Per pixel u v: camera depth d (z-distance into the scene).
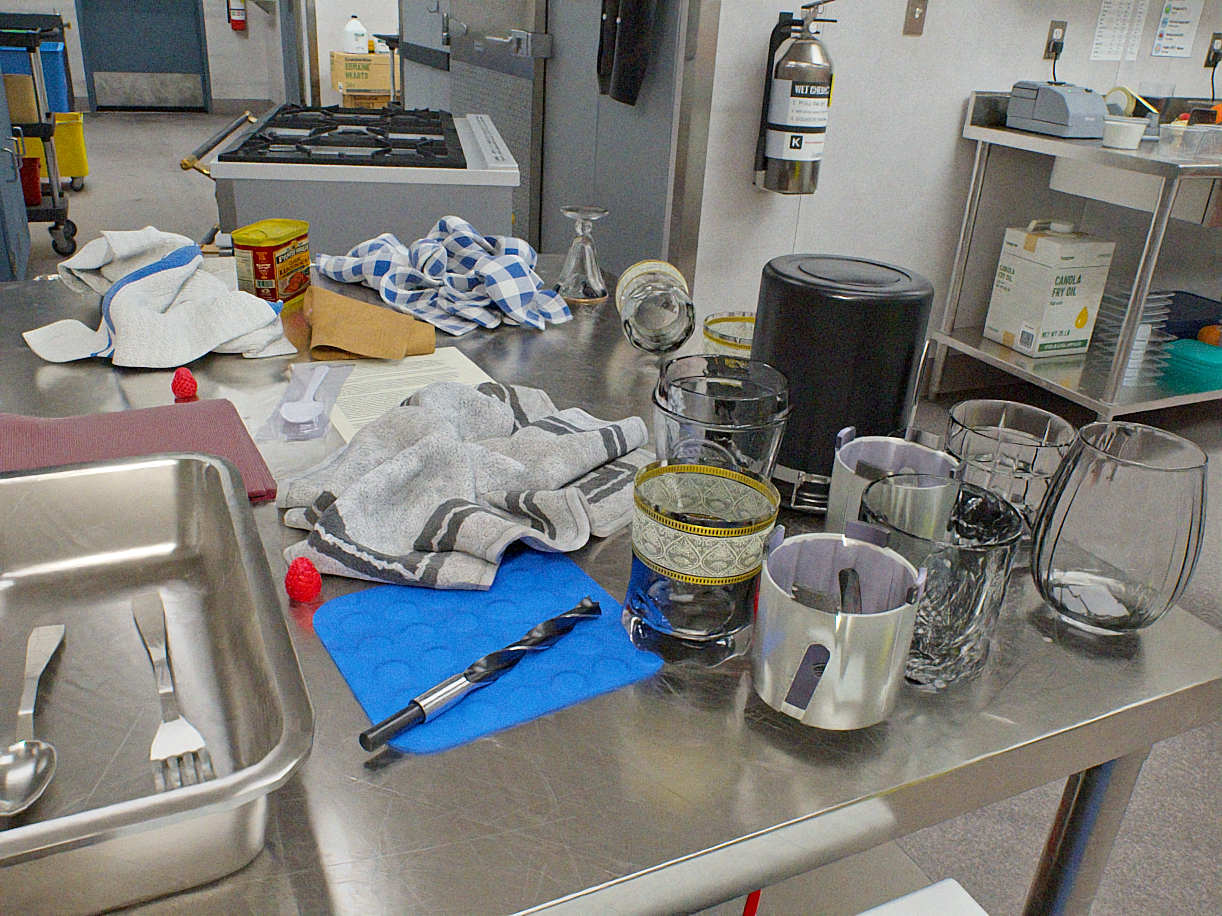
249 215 2.001
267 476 0.747
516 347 1.059
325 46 7.521
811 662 0.545
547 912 0.414
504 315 1.139
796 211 2.998
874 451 0.683
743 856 0.457
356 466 0.673
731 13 2.657
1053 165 3.069
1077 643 0.613
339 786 0.468
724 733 0.518
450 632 0.581
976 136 3.076
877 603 0.550
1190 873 1.581
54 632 0.551
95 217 5.253
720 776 0.489
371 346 0.983
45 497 0.598
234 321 0.972
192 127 8.487
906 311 0.690
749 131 2.821
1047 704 0.556
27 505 0.595
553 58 3.498
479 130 2.522
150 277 0.967
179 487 0.628
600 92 3.063
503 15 3.742
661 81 2.845
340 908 0.406
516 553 0.667
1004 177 3.297
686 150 2.764
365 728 0.505
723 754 0.503
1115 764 0.652
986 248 3.389
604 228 3.304
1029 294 3.138
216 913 0.400
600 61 3.020
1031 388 3.653
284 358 0.988
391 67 5.723
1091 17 3.187
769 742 0.514
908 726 0.532
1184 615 0.649
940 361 3.389
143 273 0.963
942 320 3.351
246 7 9.206
